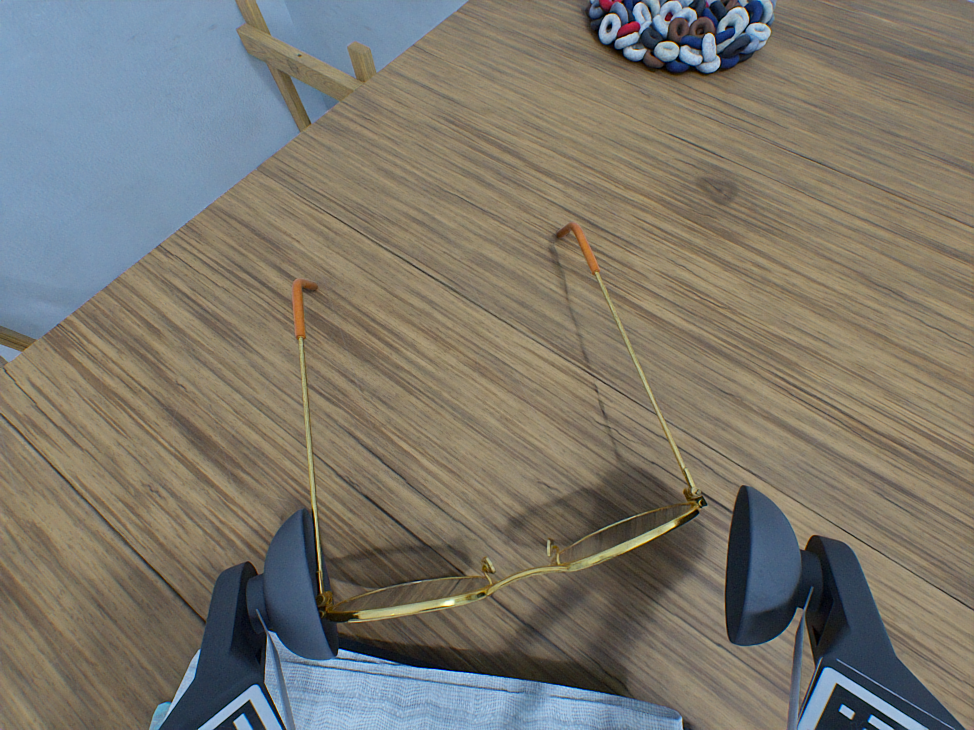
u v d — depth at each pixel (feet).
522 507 0.471
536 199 0.657
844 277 0.599
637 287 0.591
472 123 0.727
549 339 0.557
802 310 0.576
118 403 0.520
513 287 0.590
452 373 0.537
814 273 0.601
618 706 0.352
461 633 0.423
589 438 0.503
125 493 0.476
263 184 0.668
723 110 0.742
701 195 0.661
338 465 0.490
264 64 2.261
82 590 0.437
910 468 0.490
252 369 0.539
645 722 0.339
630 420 0.513
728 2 0.791
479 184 0.669
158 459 0.492
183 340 0.555
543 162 0.689
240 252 0.614
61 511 0.468
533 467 0.489
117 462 0.490
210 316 0.570
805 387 0.531
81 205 1.924
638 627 0.425
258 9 1.945
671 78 0.777
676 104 0.754
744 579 0.372
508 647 0.418
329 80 1.861
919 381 0.534
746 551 0.381
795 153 0.703
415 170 0.681
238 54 2.128
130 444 0.499
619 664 0.412
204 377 0.534
